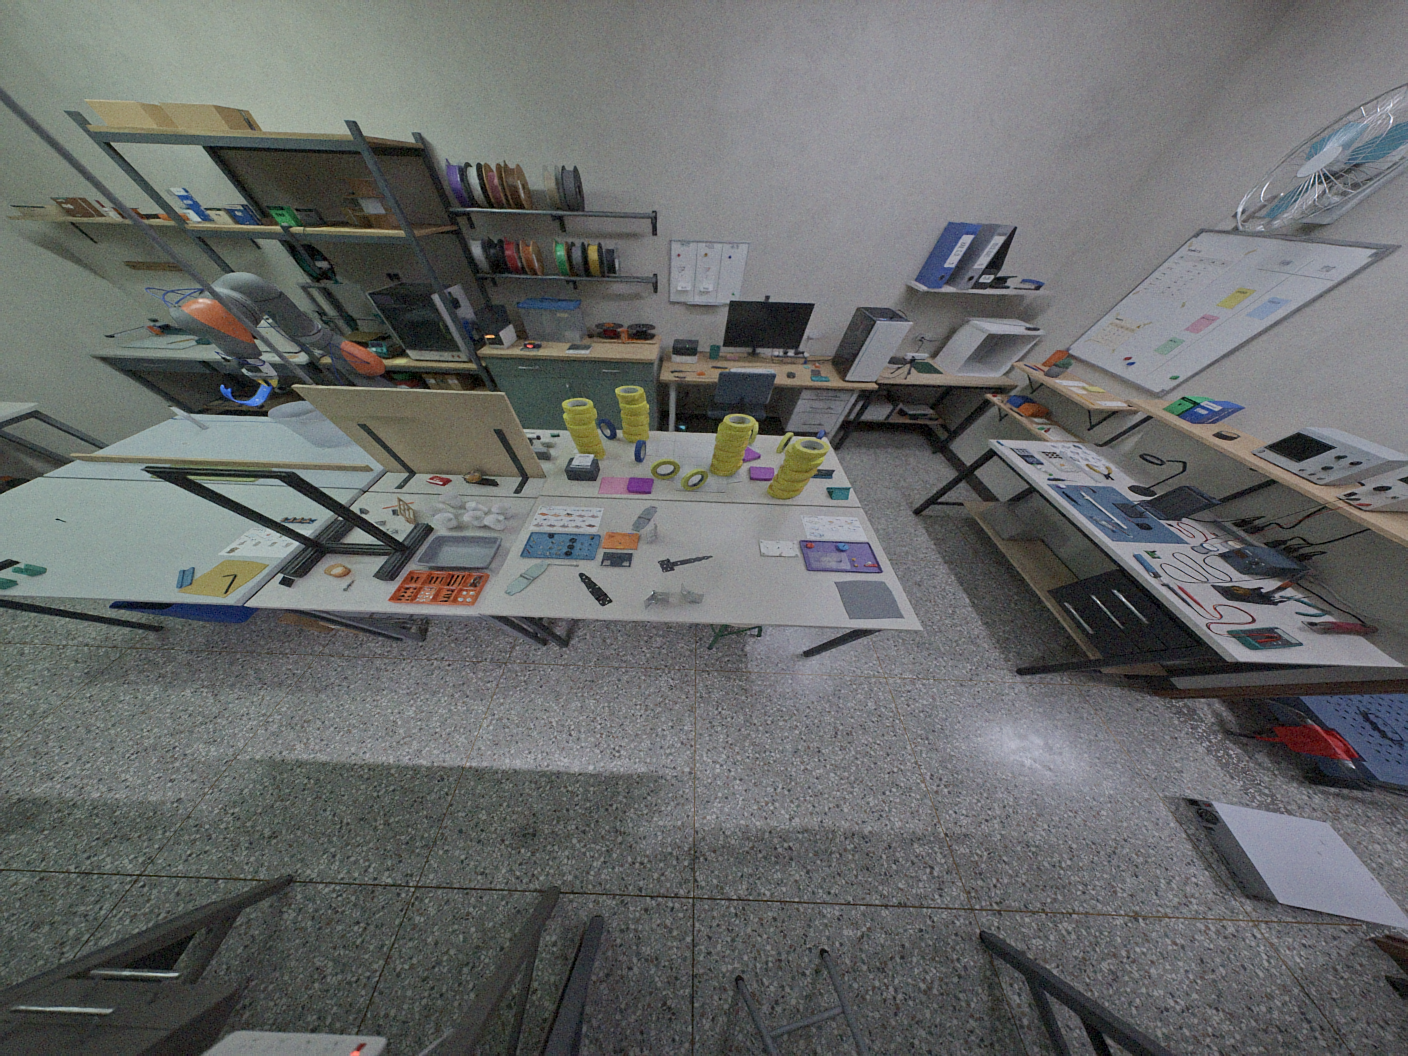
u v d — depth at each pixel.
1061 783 1.304
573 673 1.550
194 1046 0.596
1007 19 1.353
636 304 2.351
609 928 1.024
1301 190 1.151
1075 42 1.393
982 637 1.725
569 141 1.686
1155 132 1.596
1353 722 1.332
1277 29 1.341
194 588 1.000
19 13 1.419
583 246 1.980
